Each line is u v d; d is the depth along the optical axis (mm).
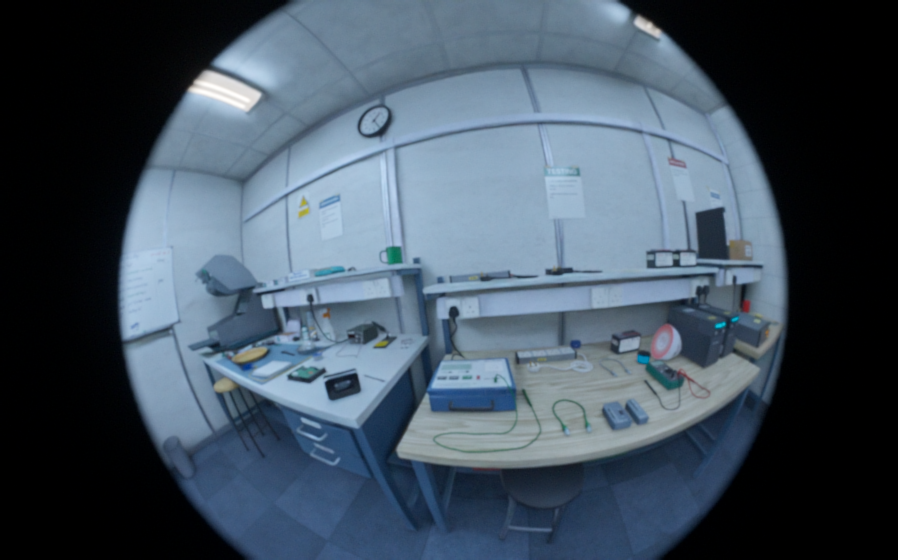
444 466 1028
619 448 339
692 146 566
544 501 401
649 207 787
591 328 972
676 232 764
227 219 1234
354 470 548
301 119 947
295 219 1226
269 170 1222
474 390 581
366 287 881
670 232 776
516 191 934
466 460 420
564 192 881
